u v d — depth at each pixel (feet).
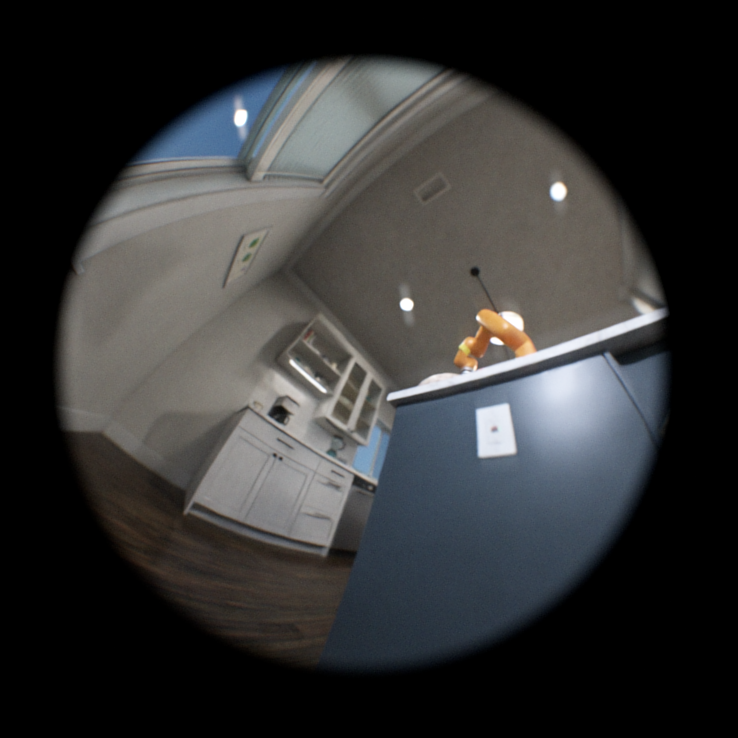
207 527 2.581
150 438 3.455
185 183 1.336
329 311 10.115
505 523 0.747
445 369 10.602
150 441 3.432
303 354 8.086
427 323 8.887
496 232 5.115
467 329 8.360
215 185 1.662
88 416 1.812
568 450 0.744
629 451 0.467
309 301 9.572
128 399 3.237
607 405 0.680
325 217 6.358
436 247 6.307
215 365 5.488
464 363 2.887
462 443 1.307
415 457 1.503
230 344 6.058
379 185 5.237
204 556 1.645
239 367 6.122
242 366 6.216
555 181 3.093
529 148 2.790
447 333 8.902
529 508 0.714
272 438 4.521
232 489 3.396
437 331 9.017
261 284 7.627
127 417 3.112
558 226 3.983
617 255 3.357
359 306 9.393
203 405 4.883
